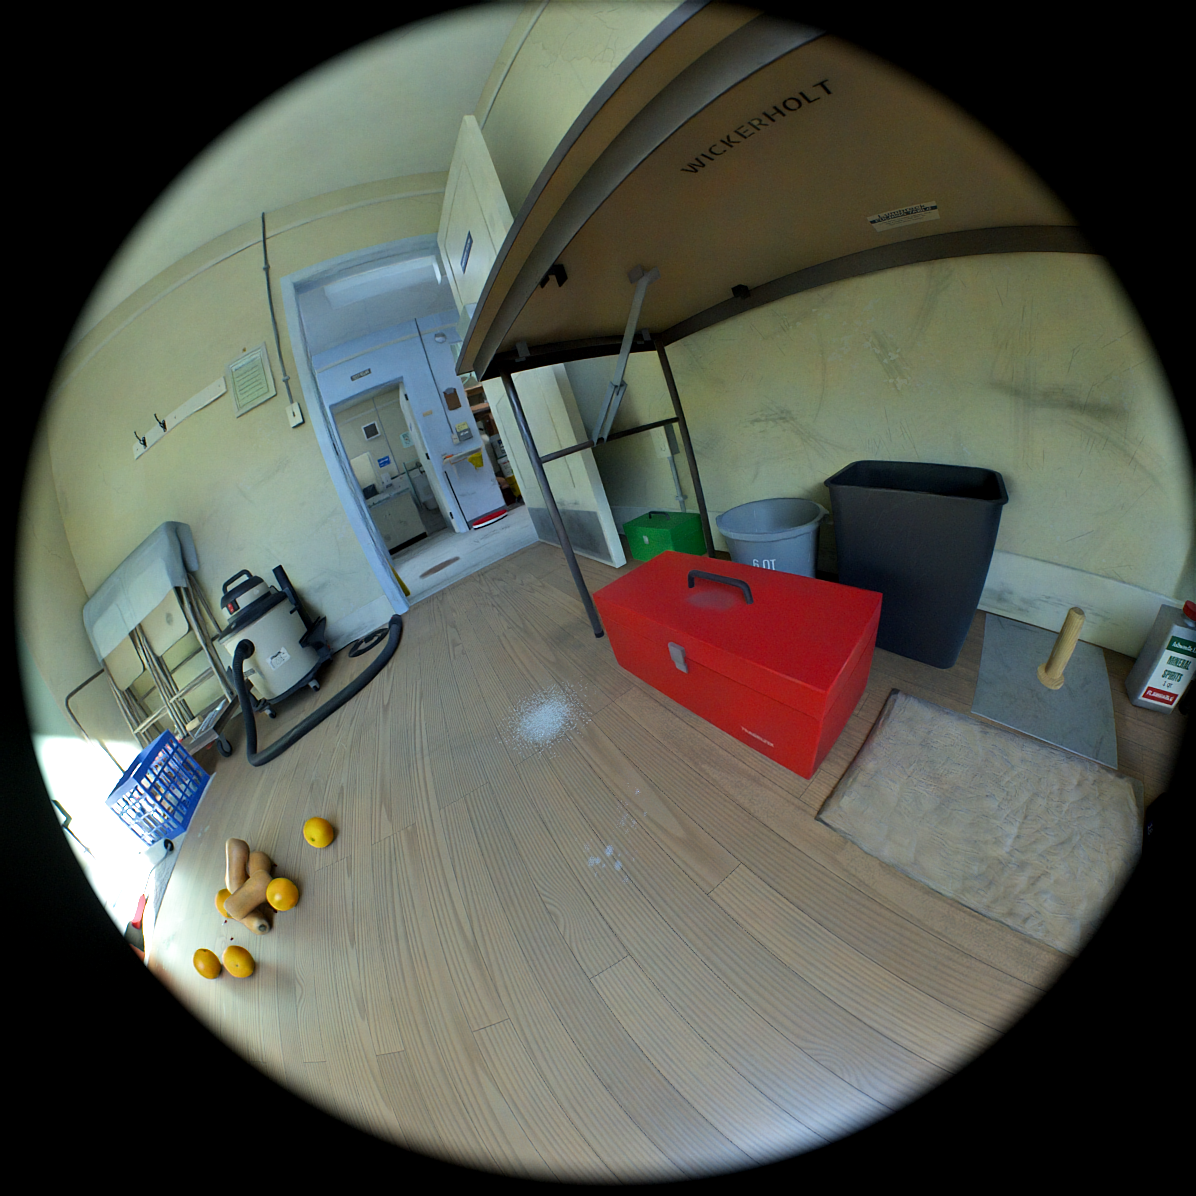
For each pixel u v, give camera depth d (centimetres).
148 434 52.4
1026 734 21.0
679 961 20.9
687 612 49.1
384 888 32.7
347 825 44.8
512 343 56.0
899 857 20.8
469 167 55.7
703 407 86.8
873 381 46.3
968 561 29.4
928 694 36.8
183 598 73.9
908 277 28.0
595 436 70.8
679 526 101.4
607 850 36.2
